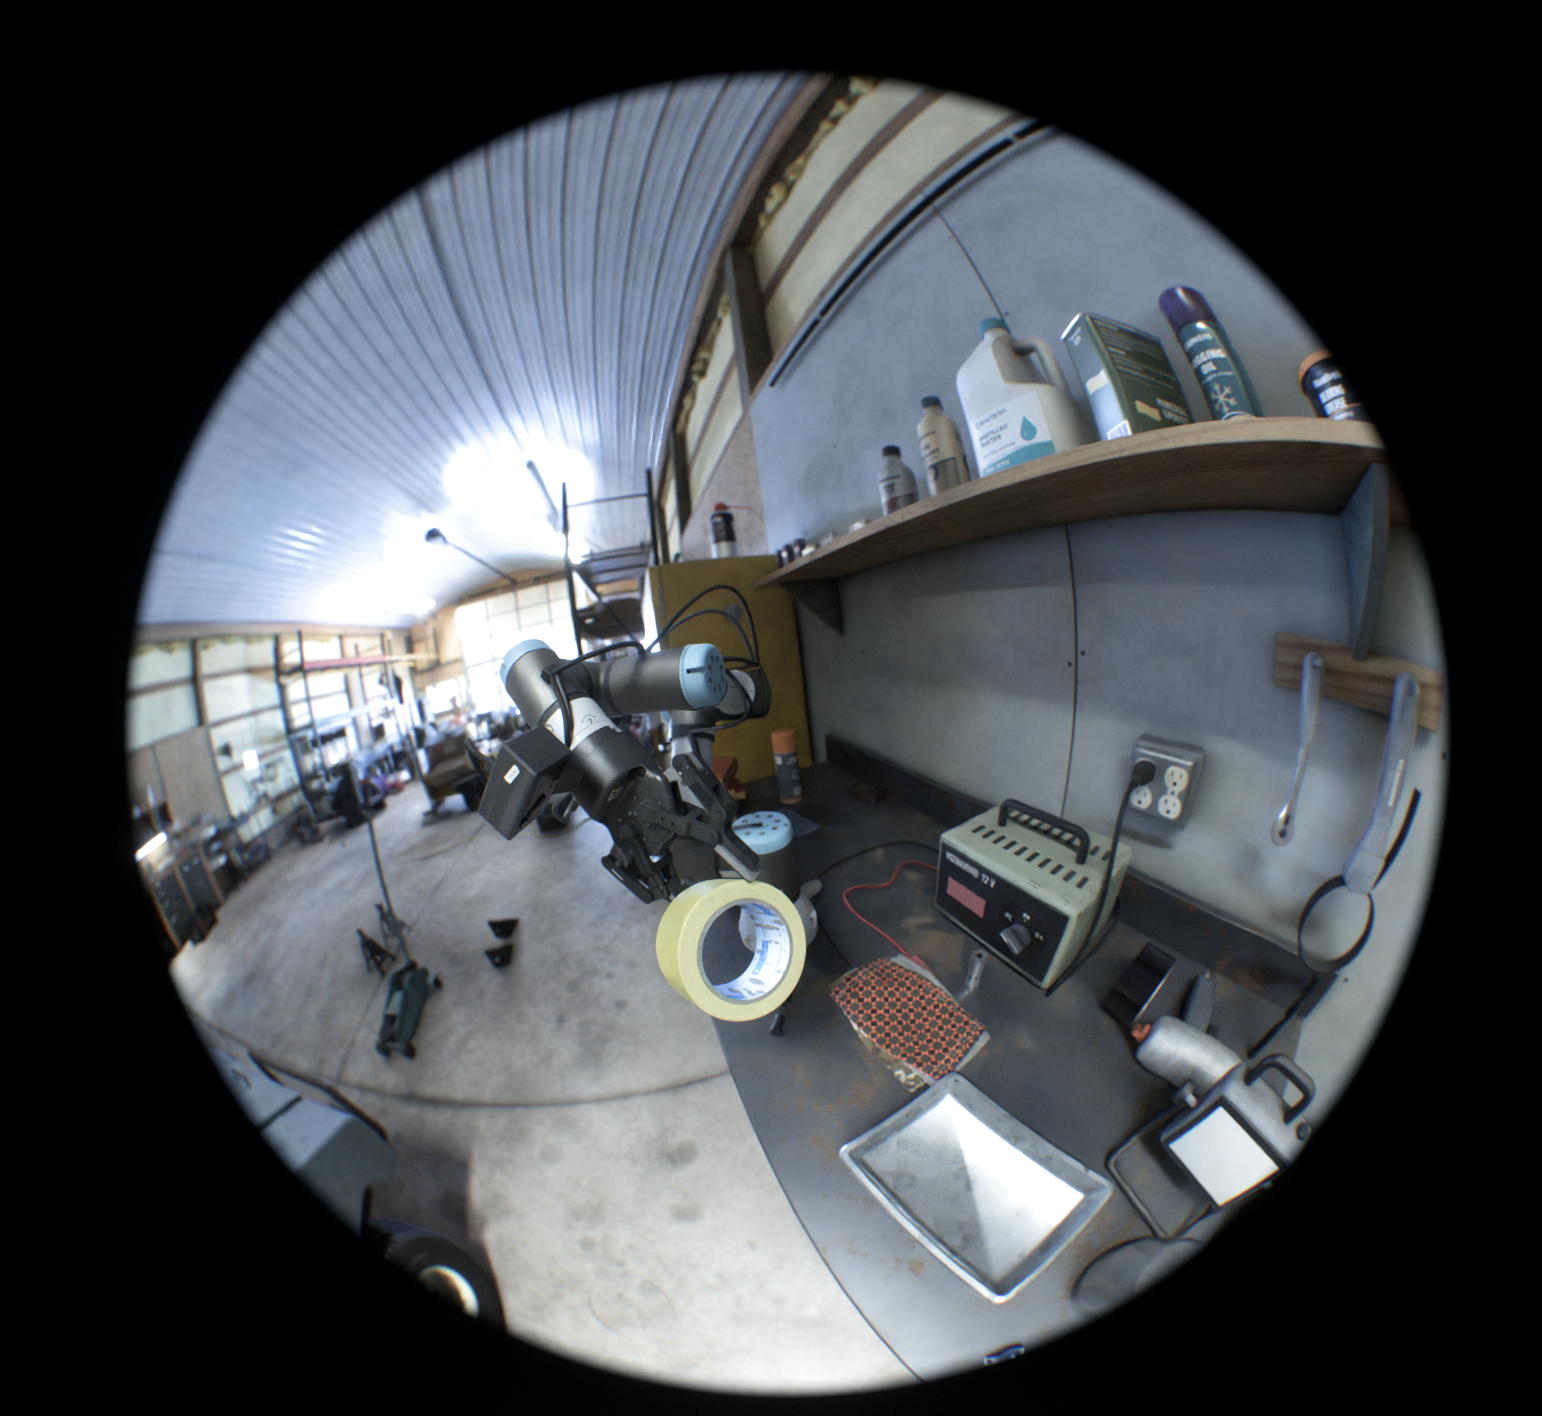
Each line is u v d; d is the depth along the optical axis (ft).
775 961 0.880
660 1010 3.990
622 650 36.154
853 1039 1.150
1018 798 2.005
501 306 2.973
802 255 2.263
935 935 1.625
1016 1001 1.119
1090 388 0.588
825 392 2.581
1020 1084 0.758
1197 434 0.314
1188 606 0.867
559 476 13.509
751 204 1.788
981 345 0.870
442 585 22.480
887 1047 1.041
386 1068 1.630
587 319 4.626
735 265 3.071
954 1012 1.118
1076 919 0.963
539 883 6.957
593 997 4.113
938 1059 0.939
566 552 11.106
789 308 3.082
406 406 4.539
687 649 1.113
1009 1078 0.800
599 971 4.633
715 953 1.711
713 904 0.790
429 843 8.718
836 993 1.317
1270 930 0.483
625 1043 3.408
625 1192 1.455
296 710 9.918
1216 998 0.578
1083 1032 0.843
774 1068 1.056
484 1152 1.313
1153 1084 0.464
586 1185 1.415
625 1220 1.126
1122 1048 0.684
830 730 4.251
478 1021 3.202
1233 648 0.712
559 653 33.459
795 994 1.419
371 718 18.467
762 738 4.474
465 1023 3.081
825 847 2.596
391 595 17.005
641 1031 3.623
